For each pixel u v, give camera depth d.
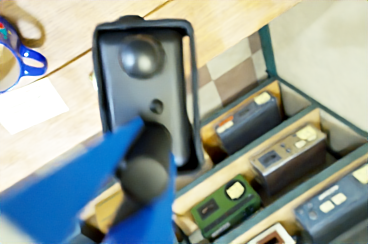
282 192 1.848
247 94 1.951
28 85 0.510
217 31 0.603
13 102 0.517
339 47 1.298
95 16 0.493
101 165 0.078
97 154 0.079
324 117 1.747
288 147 1.648
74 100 0.560
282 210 1.395
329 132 1.800
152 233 0.079
